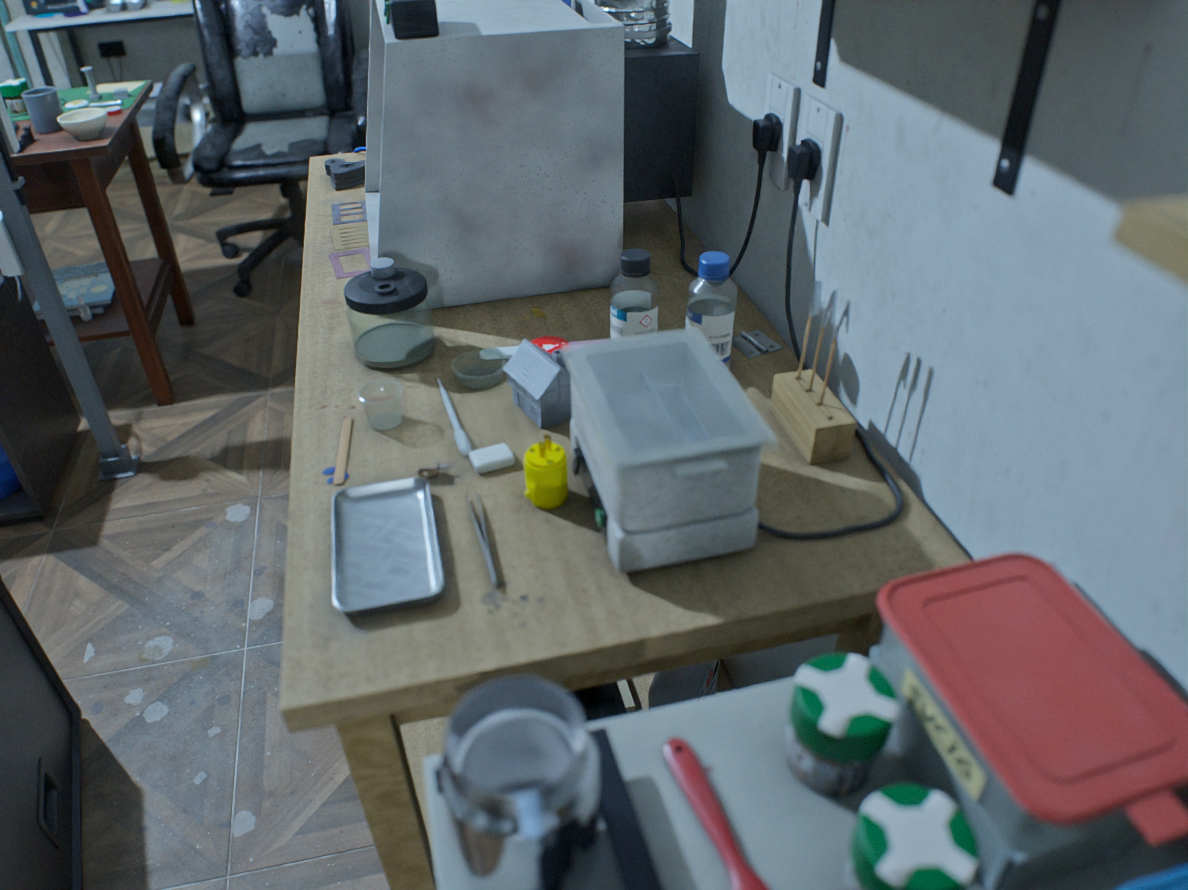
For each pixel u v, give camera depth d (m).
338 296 1.168
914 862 0.459
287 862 1.350
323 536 0.786
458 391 0.975
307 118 3.025
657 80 1.156
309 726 0.652
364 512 0.808
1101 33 0.541
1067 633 0.541
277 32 2.932
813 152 0.914
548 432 0.910
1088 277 0.590
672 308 1.126
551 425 0.917
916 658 0.529
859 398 0.937
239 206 3.607
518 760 0.543
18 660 1.352
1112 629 0.540
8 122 1.700
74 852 1.330
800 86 0.953
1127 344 0.565
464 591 0.729
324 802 1.435
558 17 1.028
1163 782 0.453
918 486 0.848
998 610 0.558
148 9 3.500
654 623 0.698
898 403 0.861
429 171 1.027
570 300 1.148
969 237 0.711
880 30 0.784
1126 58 0.526
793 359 1.021
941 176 0.734
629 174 1.224
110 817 1.409
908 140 0.772
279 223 3.078
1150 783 0.454
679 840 0.550
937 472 0.812
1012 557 0.597
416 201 1.044
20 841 1.148
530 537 0.782
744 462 0.691
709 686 1.250
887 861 0.460
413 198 1.041
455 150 1.020
